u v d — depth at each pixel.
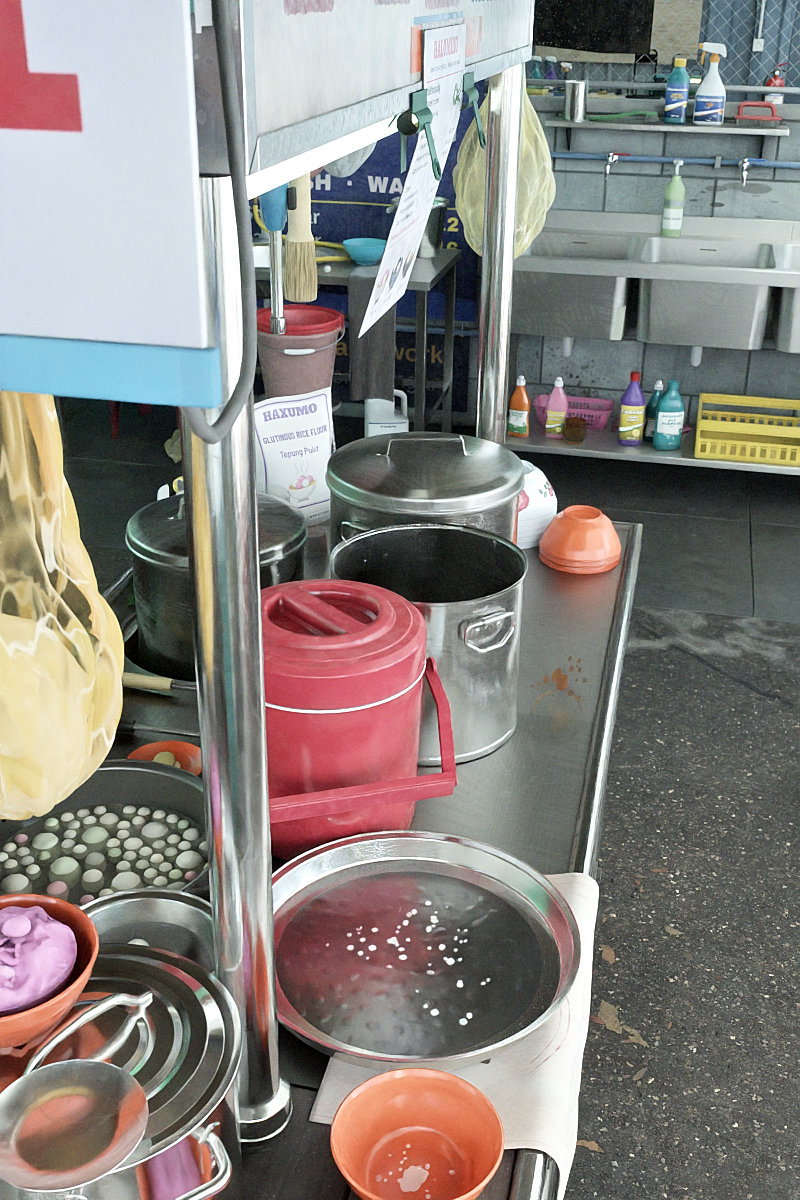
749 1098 2.189
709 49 4.517
